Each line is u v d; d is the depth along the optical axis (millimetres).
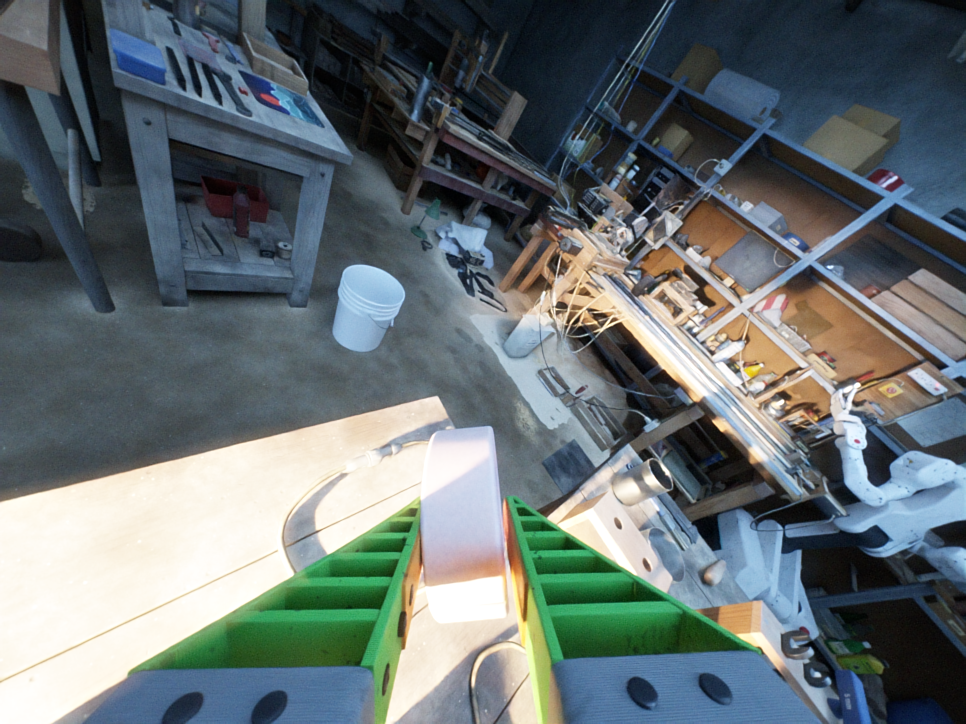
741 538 1850
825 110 2288
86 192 1383
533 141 4570
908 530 1500
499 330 2581
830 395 2262
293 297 1553
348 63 3633
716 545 1946
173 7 1071
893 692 2023
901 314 1792
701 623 62
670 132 2863
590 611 64
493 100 2889
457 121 2553
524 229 4238
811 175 2288
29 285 1054
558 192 3807
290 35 3504
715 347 2571
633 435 2678
